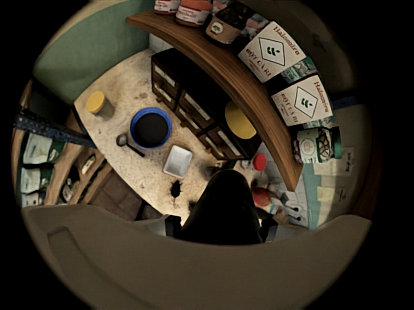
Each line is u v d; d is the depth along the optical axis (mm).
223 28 83
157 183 440
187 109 362
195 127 427
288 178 165
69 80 167
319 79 57
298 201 539
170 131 450
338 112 116
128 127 406
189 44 106
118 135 368
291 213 721
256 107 135
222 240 60
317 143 112
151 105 442
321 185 313
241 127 280
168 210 447
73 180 456
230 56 129
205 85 283
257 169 467
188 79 266
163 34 99
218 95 295
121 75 384
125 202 1079
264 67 116
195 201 490
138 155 419
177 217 86
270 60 98
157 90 394
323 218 364
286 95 122
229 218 84
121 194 1071
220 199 119
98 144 354
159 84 302
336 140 76
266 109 144
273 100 149
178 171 449
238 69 131
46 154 141
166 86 327
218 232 68
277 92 133
